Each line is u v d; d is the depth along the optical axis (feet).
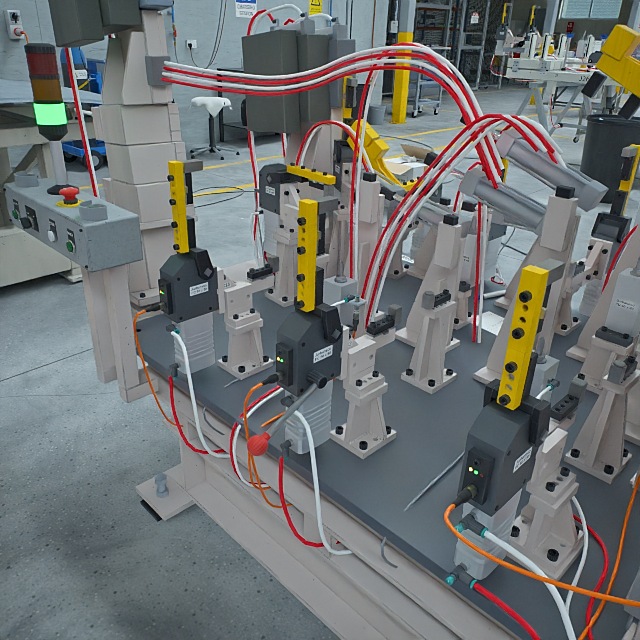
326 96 5.893
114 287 4.334
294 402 3.231
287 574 4.420
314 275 3.165
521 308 2.271
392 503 3.344
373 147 5.752
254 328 4.503
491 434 2.453
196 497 5.116
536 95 18.379
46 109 4.134
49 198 4.298
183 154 5.345
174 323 4.217
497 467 2.443
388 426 3.868
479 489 2.497
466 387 4.473
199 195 14.933
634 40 3.187
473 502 2.597
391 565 3.384
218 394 4.288
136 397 4.811
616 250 5.228
